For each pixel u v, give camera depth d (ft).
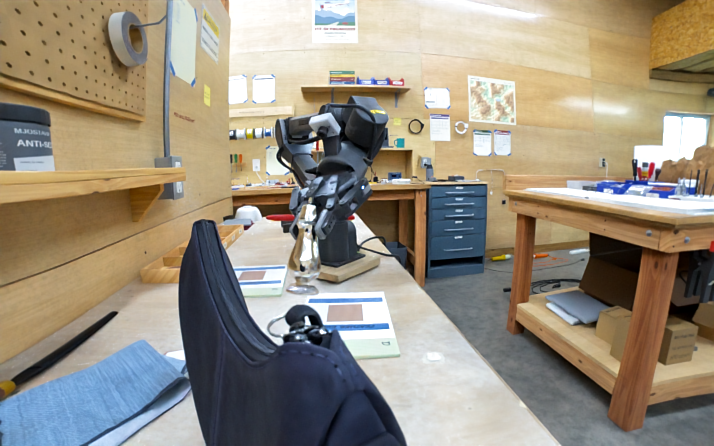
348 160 1.666
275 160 10.404
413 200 11.248
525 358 5.387
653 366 3.235
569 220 4.497
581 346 4.322
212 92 4.080
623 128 12.190
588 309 5.104
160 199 2.530
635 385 3.259
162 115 2.598
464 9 10.457
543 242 12.299
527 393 4.412
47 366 0.967
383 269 2.305
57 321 1.291
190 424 0.802
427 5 10.267
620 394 3.457
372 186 8.652
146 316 1.491
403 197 9.083
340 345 0.259
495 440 0.737
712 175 4.173
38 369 0.942
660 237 2.913
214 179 4.260
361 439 0.228
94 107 1.553
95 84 1.527
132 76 1.919
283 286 1.971
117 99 1.760
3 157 0.934
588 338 4.510
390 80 9.867
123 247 1.961
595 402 3.925
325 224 1.429
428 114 10.884
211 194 4.114
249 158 10.276
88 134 1.577
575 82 11.515
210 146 4.077
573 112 11.689
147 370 0.945
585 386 4.307
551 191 5.389
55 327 1.276
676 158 13.497
